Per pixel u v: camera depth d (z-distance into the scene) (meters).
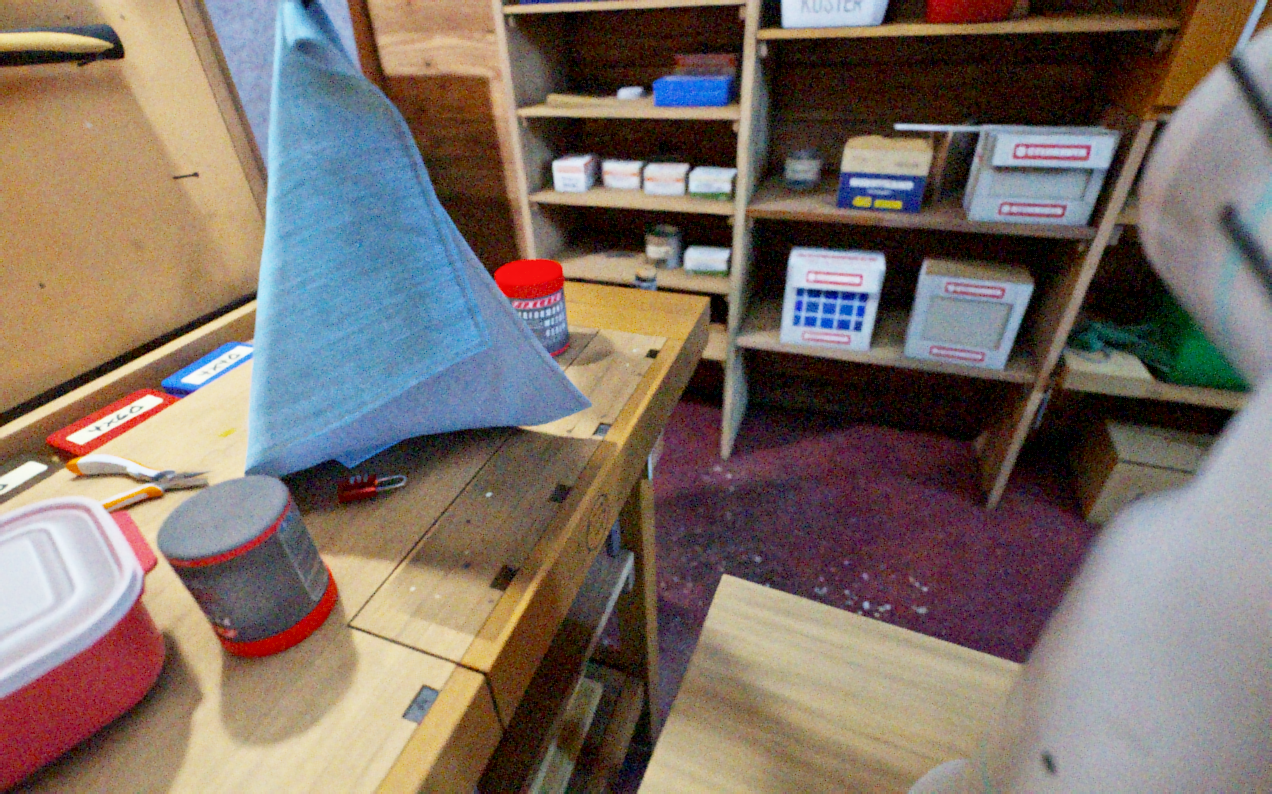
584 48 1.601
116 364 0.763
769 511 1.611
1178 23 0.972
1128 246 1.426
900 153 1.230
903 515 1.579
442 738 0.346
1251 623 0.150
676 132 1.637
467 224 2.160
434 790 0.341
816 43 1.418
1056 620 0.236
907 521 1.561
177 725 0.359
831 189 1.459
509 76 1.389
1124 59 1.180
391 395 0.467
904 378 1.800
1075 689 0.213
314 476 0.544
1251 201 0.164
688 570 1.459
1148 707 0.183
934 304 1.364
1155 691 0.180
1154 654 0.179
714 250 1.573
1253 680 0.154
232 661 0.393
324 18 0.371
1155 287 1.453
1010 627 1.295
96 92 0.687
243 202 0.871
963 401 1.780
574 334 0.751
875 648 0.466
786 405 1.994
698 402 2.049
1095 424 1.586
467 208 2.123
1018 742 0.249
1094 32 1.243
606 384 0.651
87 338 0.718
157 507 0.519
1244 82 0.190
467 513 0.497
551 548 0.462
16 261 0.645
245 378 0.695
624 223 1.836
